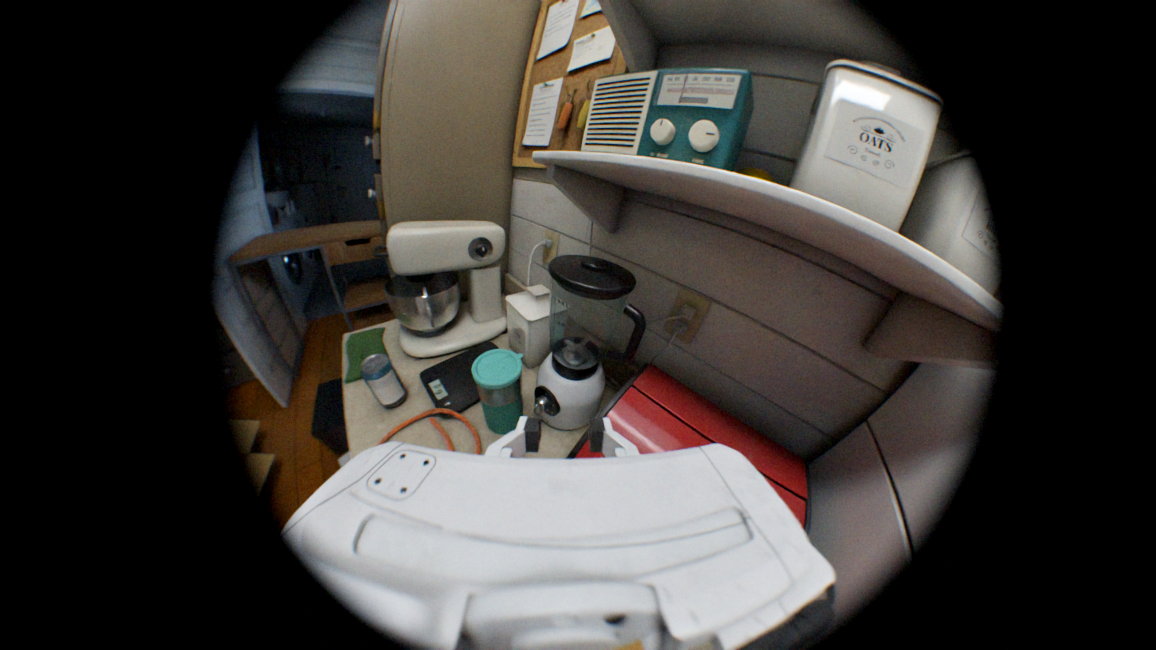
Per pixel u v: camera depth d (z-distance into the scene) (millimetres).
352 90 758
